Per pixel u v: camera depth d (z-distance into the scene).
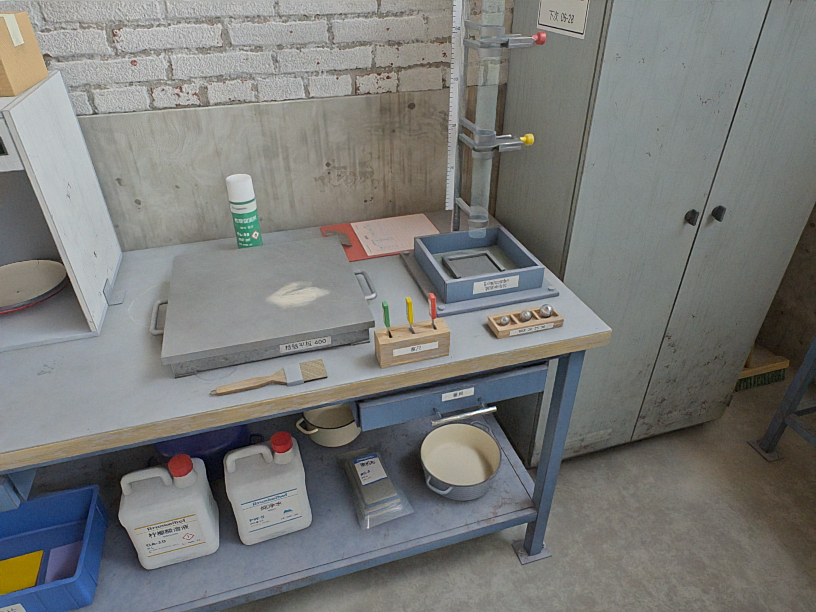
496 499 1.533
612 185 1.287
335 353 1.085
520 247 1.316
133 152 1.351
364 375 1.028
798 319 2.279
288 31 1.311
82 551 1.280
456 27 1.136
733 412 2.121
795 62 1.251
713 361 1.784
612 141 1.222
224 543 1.426
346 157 1.514
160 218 1.456
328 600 1.522
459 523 1.470
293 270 1.245
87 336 1.133
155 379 1.023
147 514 1.258
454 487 1.471
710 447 1.974
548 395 1.632
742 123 1.300
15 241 1.338
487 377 1.146
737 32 1.167
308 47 1.342
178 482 1.300
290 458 1.367
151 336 1.137
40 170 0.974
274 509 1.376
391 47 1.397
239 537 1.440
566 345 1.128
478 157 1.155
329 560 1.384
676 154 1.293
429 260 1.271
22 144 0.917
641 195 1.328
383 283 1.309
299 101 1.400
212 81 1.321
